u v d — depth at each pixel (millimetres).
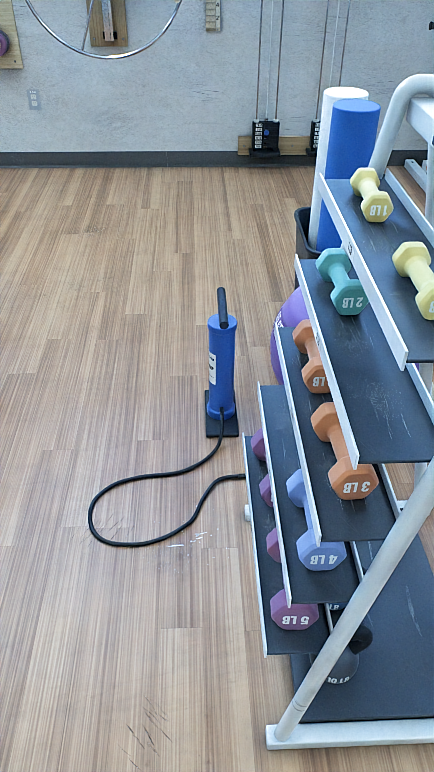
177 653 1441
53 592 1565
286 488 1185
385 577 902
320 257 1143
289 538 1092
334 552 1003
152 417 2096
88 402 2155
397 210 1020
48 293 2746
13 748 1277
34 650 1444
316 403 1133
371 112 1860
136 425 2063
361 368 947
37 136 3904
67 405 2141
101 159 4008
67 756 1266
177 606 1536
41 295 2732
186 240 3184
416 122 1032
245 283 2832
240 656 1436
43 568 1620
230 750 1277
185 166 4054
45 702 1351
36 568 1620
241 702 1354
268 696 1365
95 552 1661
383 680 1350
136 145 3965
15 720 1321
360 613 962
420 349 704
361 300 1043
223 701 1355
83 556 1651
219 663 1423
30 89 3730
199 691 1372
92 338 2469
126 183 3814
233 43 3619
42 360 2349
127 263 2978
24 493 1824
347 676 1298
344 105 1901
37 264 2963
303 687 1138
